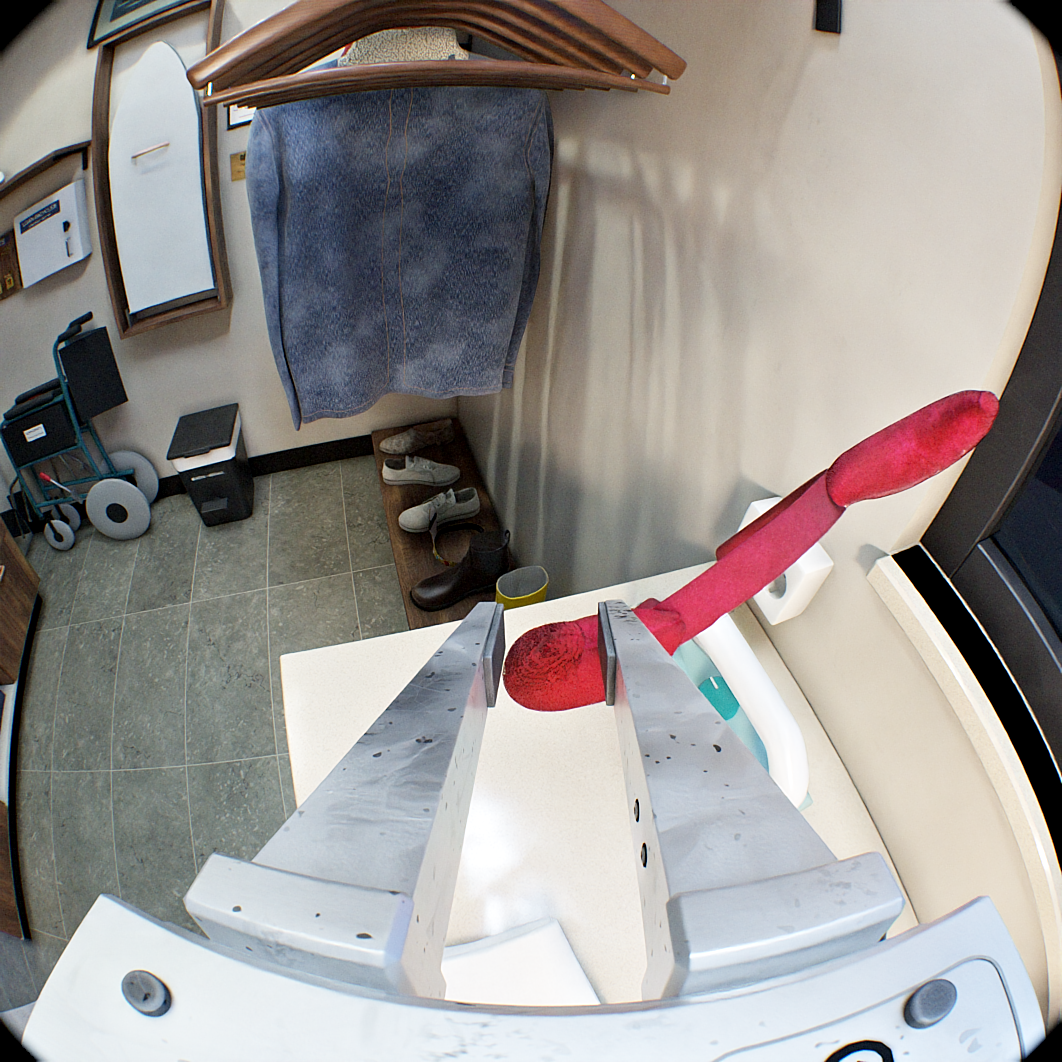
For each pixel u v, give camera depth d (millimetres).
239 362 1659
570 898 362
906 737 368
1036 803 206
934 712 336
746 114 377
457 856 79
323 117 552
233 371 1673
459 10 355
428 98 577
